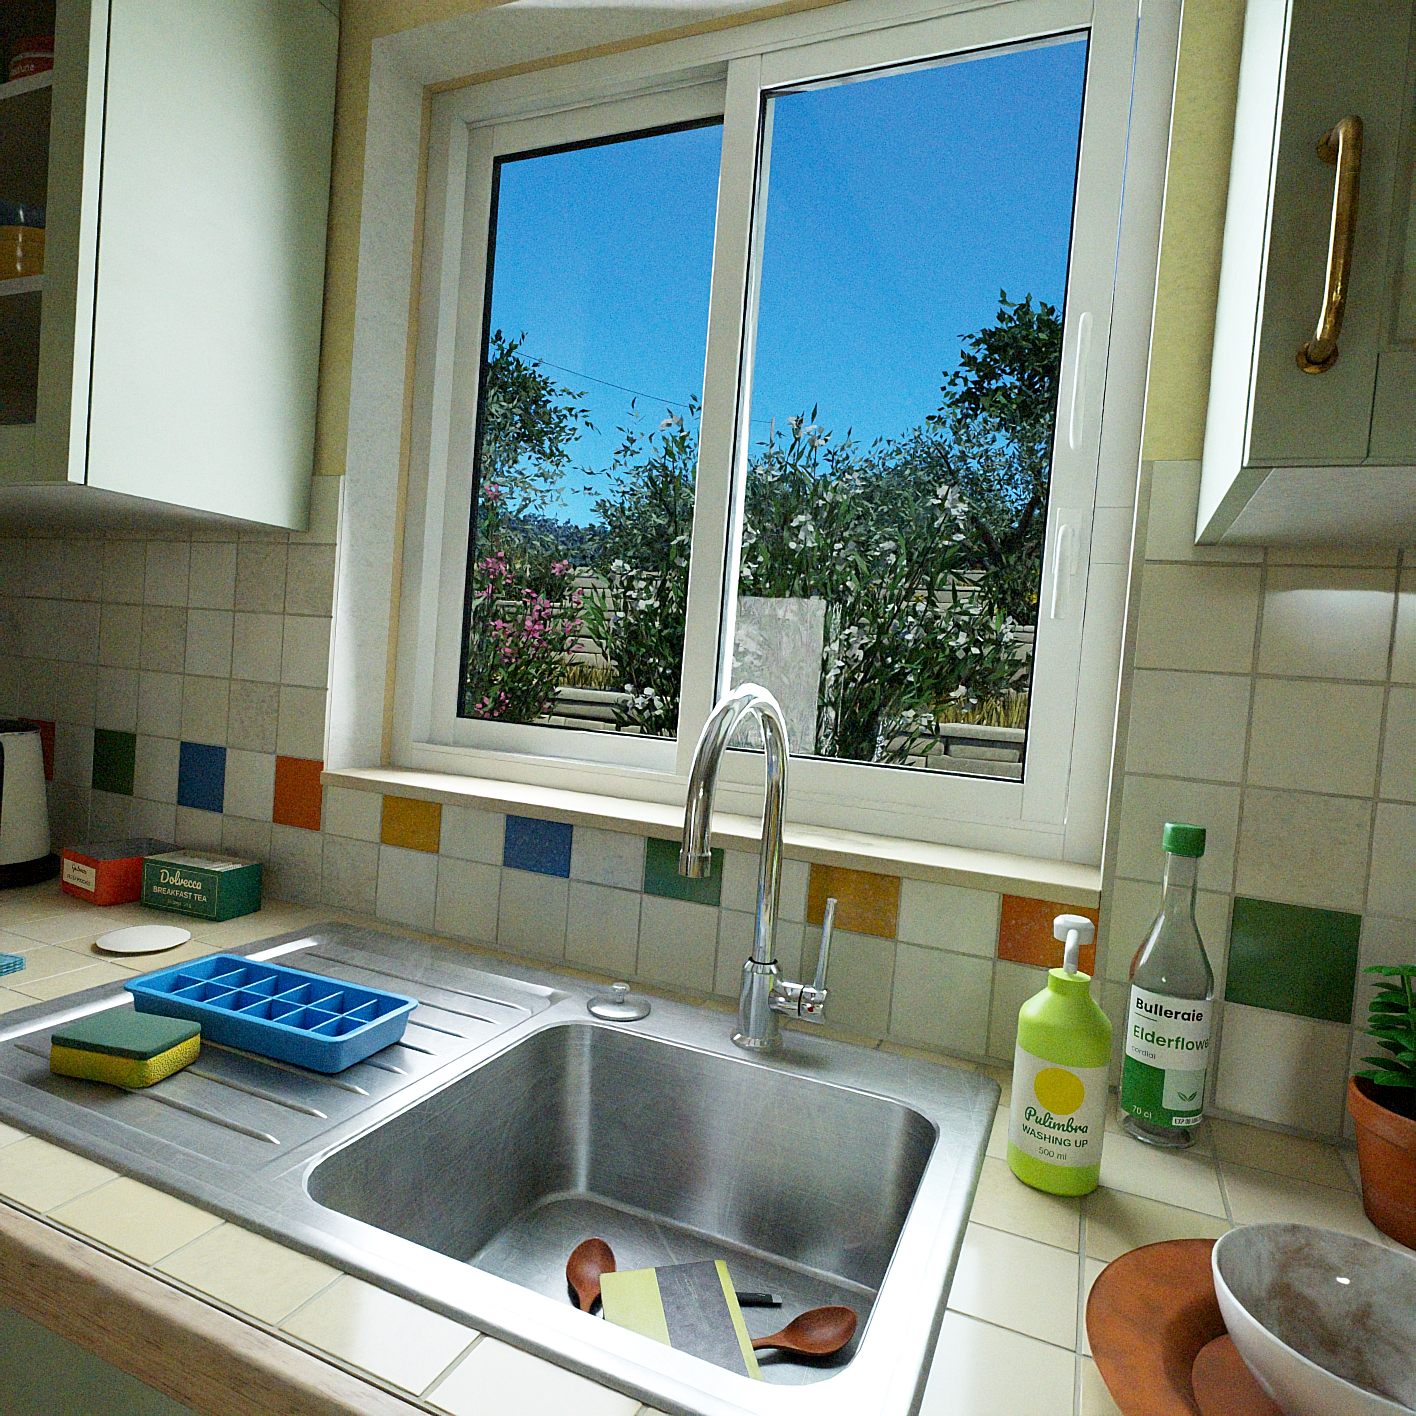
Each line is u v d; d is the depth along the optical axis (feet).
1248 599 2.688
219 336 3.662
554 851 3.643
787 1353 2.382
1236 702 2.700
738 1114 2.837
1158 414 2.803
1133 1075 2.542
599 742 4.188
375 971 3.412
